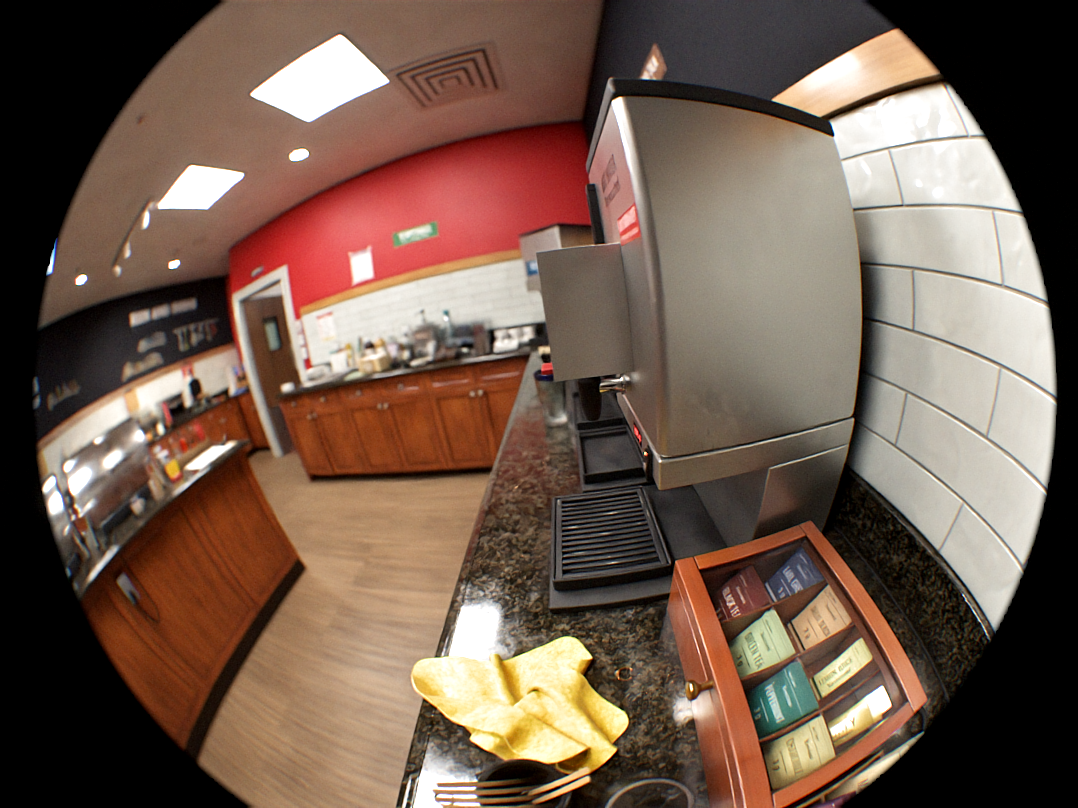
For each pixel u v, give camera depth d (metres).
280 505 2.243
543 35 0.971
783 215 0.221
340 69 0.824
